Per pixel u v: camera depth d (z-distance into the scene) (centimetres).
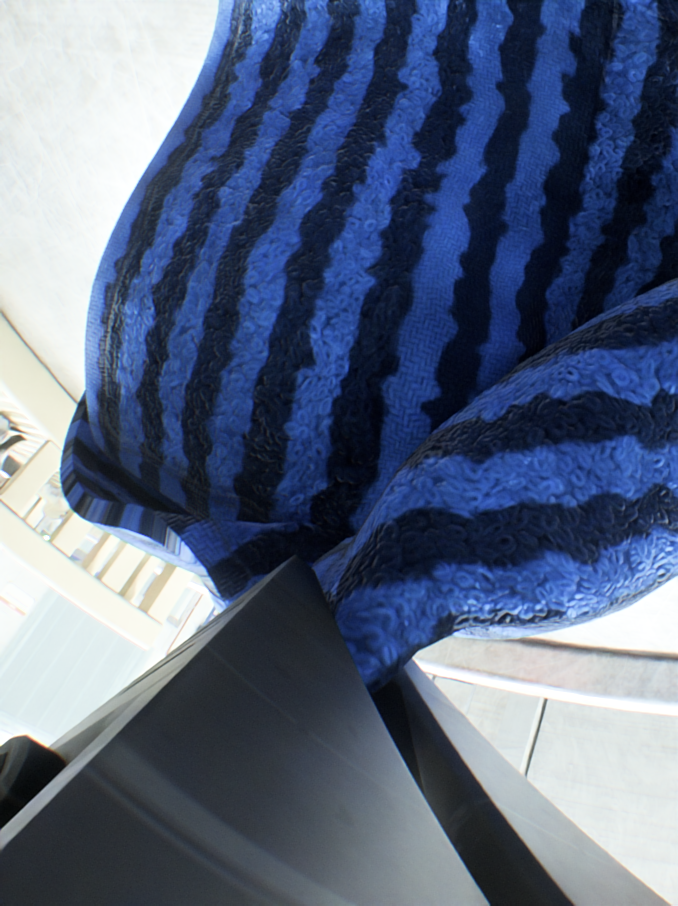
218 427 6.8
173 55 10.9
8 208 16.8
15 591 253.4
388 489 5.7
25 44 11.6
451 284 8.0
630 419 6.1
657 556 5.9
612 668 26.9
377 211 8.0
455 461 5.7
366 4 8.6
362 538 5.4
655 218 9.5
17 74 12.4
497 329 8.3
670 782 142.3
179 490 7.1
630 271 9.9
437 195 8.5
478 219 8.7
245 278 7.3
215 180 8.1
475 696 236.4
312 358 6.9
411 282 7.7
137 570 32.6
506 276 8.6
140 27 10.6
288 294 7.2
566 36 8.1
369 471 7.0
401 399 7.3
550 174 9.0
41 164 14.5
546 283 9.1
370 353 7.2
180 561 6.5
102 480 7.5
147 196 8.0
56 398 26.0
